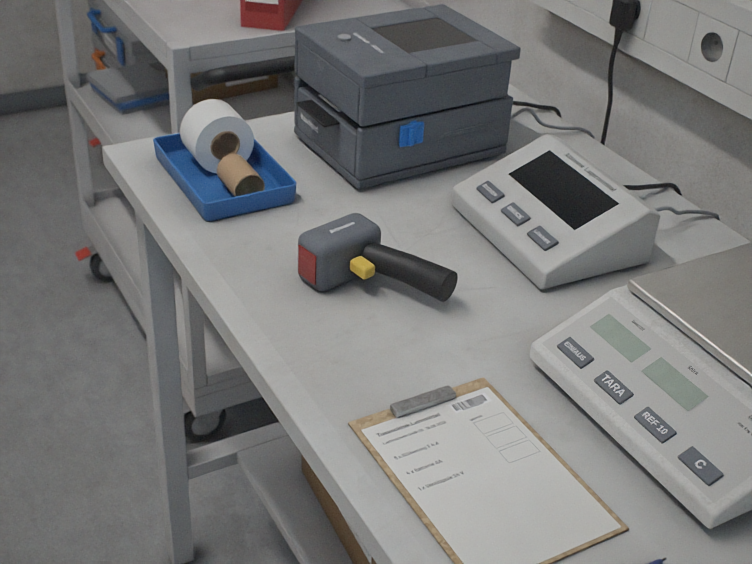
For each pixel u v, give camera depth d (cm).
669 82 150.9
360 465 94.8
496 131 144.5
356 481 93.1
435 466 94.8
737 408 94.5
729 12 129.8
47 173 309.6
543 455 96.8
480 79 137.9
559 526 89.5
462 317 115.0
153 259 150.4
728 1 129.5
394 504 91.0
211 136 135.1
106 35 282.7
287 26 178.7
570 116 173.0
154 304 154.7
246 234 127.1
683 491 90.8
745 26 128.1
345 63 130.8
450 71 134.4
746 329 101.3
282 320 112.8
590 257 120.0
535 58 177.7
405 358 108.4
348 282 119.6
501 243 125.5
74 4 333.9
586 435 99.9
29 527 195.6
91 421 220.8
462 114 139.4
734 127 142.0
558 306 117.8
